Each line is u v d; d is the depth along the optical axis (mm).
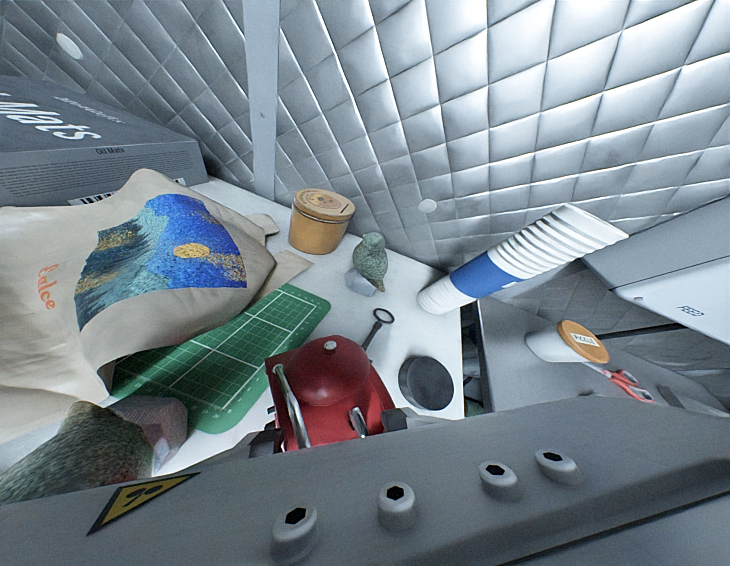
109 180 247
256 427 162
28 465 81
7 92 234
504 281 227
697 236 230
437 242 399
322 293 282
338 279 312
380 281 286
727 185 226
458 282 265
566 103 208
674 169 227
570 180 260
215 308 163
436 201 331
